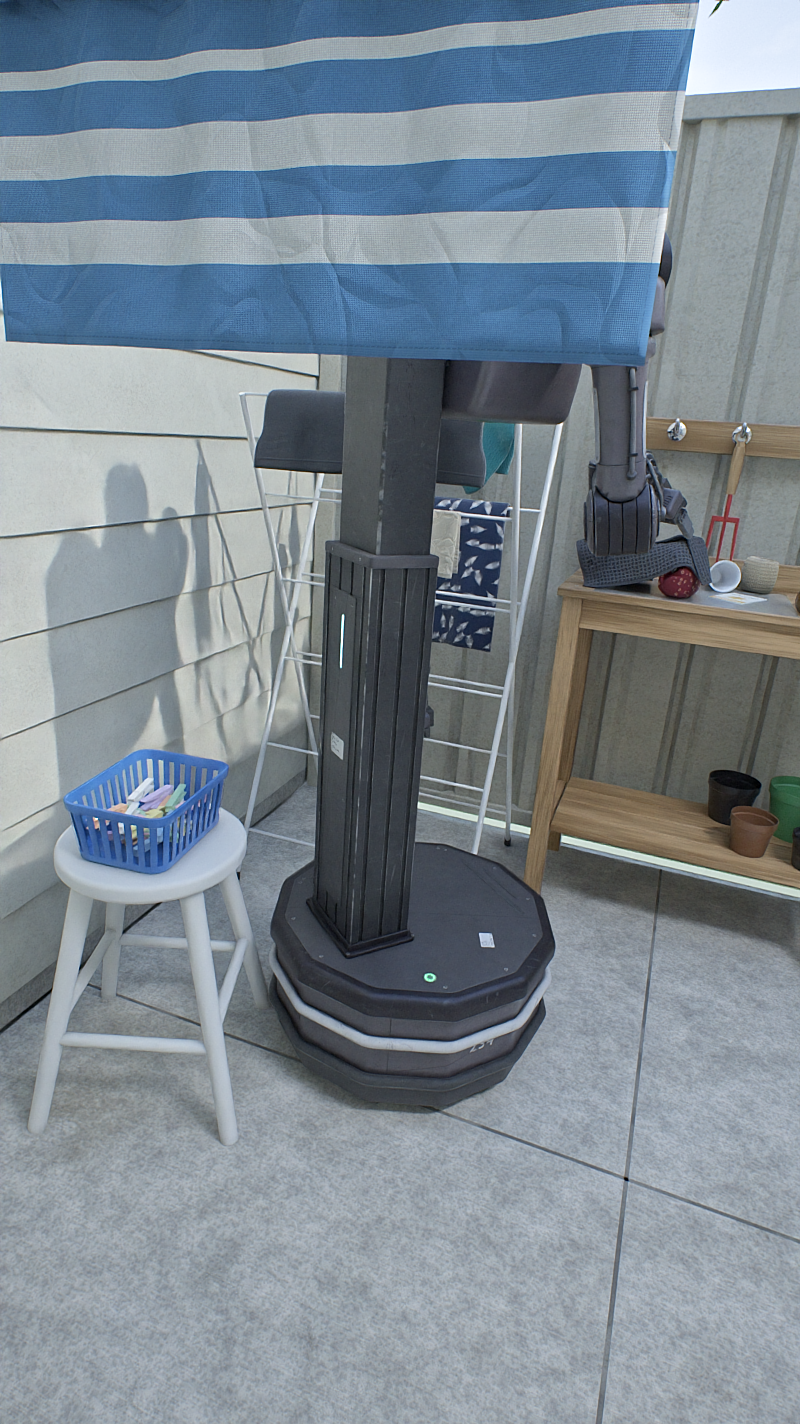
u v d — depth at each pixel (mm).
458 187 425
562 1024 1533
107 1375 920
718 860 1713
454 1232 1116
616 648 2023
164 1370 929
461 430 1431
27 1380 910
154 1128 1244
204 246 486
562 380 1058
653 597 1593
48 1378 913
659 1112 1345
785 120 1601
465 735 2249
